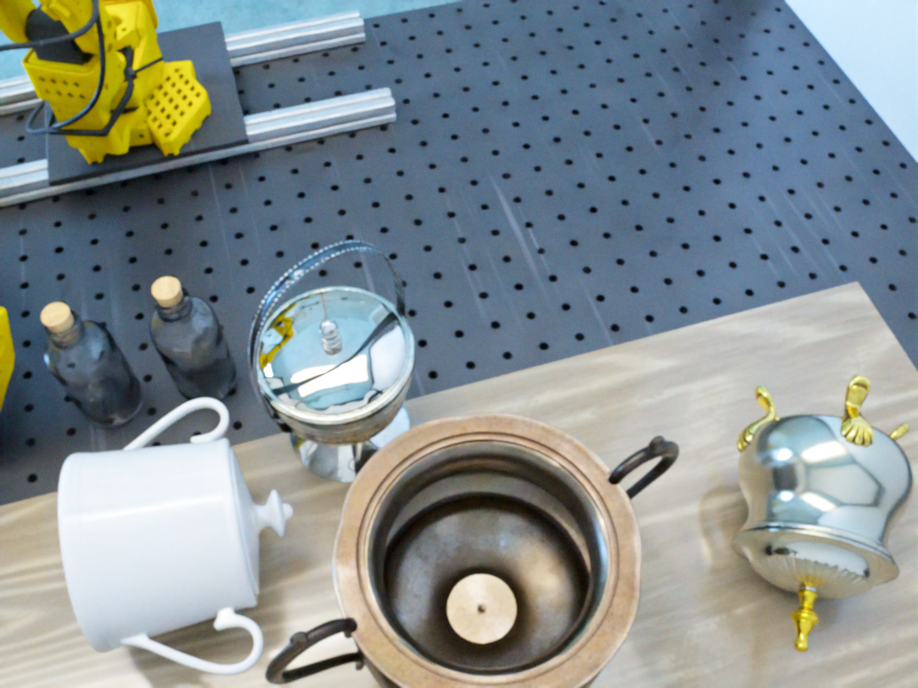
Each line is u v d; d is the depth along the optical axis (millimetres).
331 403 442
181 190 648
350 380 446
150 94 644
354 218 634
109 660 461
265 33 719
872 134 689
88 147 590
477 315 588
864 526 426
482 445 401
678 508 512
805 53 742
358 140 678
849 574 423
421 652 351
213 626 472
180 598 412
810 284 605
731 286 603
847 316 589
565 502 398
